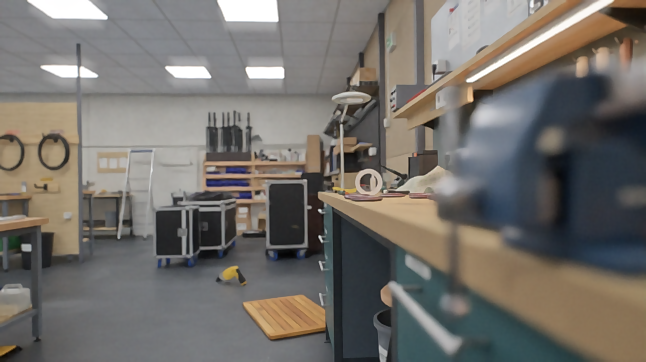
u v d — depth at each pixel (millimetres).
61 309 3205
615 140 254
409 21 3415
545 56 1341
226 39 5076
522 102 237
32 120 5103
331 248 2023
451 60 2282
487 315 383
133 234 7809
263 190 8175
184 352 2349
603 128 264
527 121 223
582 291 212
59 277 4343
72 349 2412
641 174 234
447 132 257
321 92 8080
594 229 232
